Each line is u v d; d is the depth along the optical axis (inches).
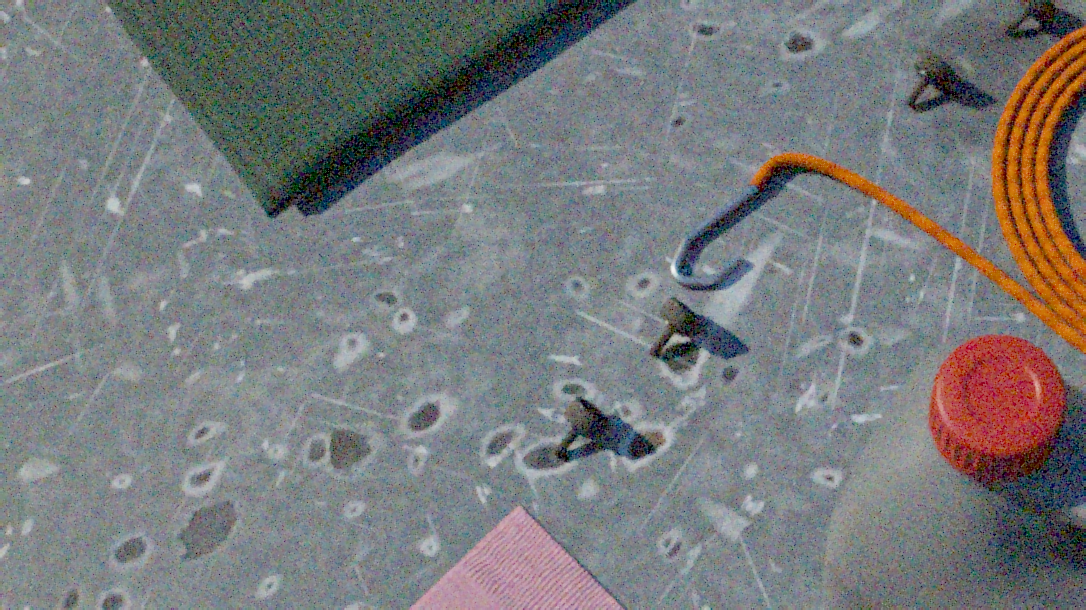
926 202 31.51
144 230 31.66
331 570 28.41
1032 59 32.99
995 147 31.74
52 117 32.97
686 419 29.56
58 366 30.34
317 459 29.36
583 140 32.33
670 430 29.47
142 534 28.78
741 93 32.75
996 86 32.71
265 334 30.54
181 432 29.67
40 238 31.64
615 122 32.51
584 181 31.90
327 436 29.56
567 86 32.94
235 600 28.19
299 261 31.24
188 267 31.25
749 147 32.16
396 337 30.45
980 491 17.57
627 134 32.37
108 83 33.32
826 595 20.86
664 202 31.63
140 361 30.35
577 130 32.44
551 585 28.11
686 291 30.74
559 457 29.14
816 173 31.86
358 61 32.73
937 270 30.83
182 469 29.33
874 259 30.96
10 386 30.18
